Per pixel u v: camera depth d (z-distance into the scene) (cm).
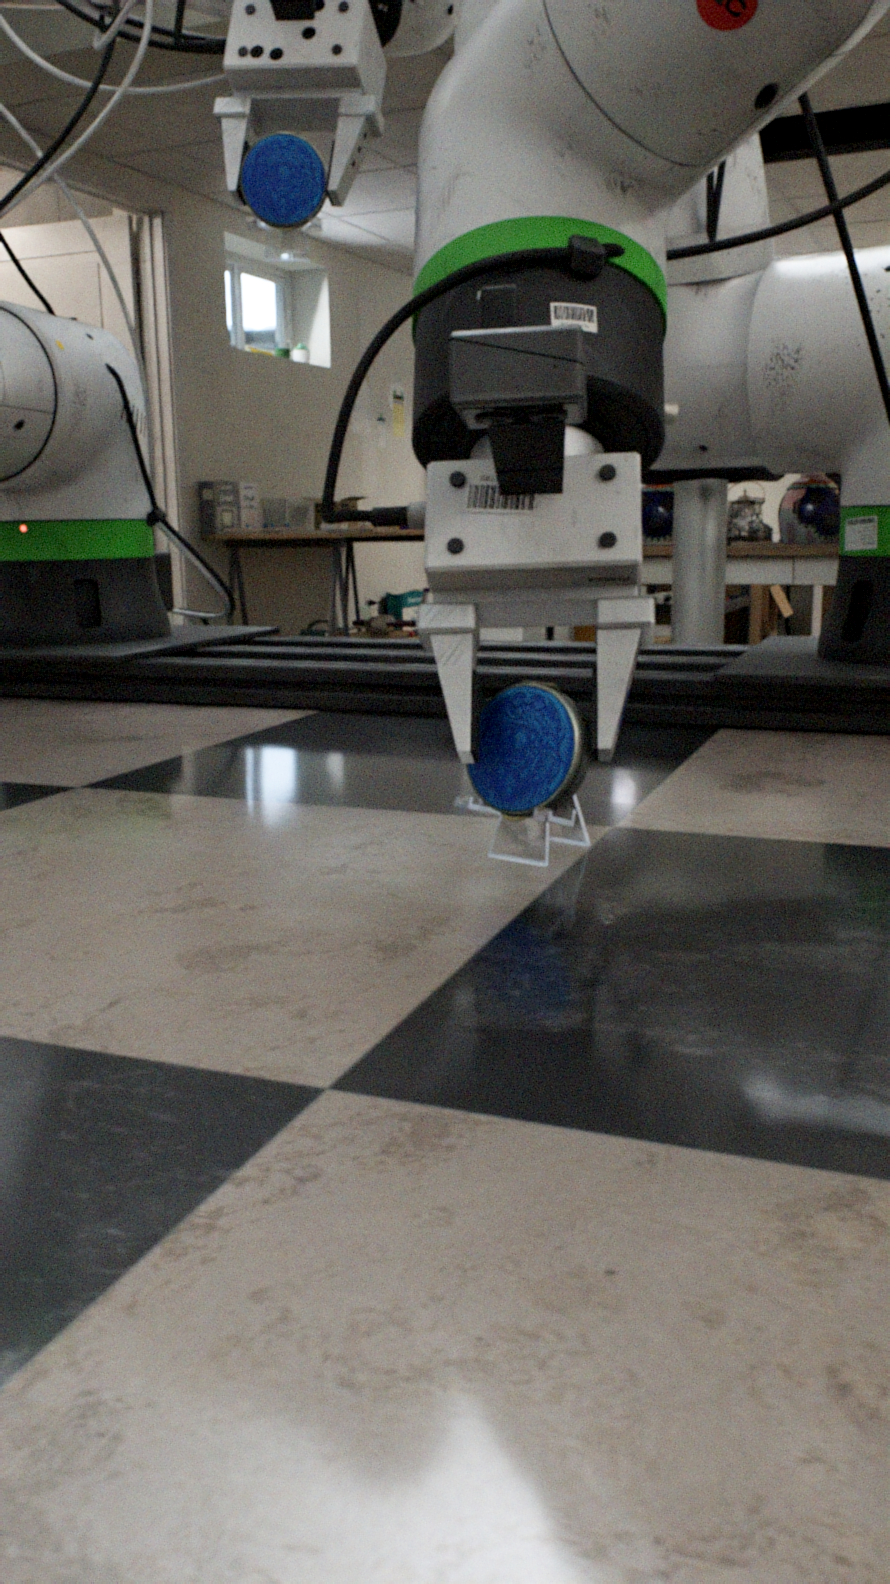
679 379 82.9
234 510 544.2
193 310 524.1
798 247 643.9
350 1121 28.0
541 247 47.7
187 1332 20.8
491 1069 30.6
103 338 101.2
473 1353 20.2
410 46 92.0
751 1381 19.4
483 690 84.8
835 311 76.9
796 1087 29.3
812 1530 16.6
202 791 62.8
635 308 48.7
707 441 84.7
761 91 45.8
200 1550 16.4
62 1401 19.2
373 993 35.6
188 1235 23.6
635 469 47.2
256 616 584.2
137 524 103.7
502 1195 24.9
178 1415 18.9
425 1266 22.5
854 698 75.7
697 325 81.7
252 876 47.6
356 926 41.5
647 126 46.9
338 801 60.0
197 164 477.5
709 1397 19.1
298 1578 15.9
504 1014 33.9
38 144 436.9
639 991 35.4
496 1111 28.4
